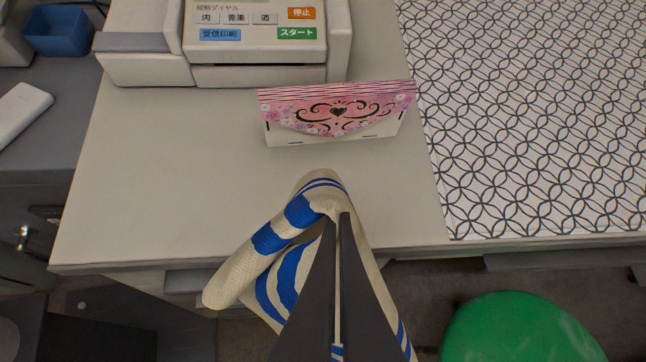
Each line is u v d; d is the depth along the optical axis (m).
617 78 0.558
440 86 0.528
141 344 0.879
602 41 0.595
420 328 1.049
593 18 0.621
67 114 0.606
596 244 0.439
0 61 0.624
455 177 0.458
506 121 0.505
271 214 0.420
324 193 0.216
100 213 0.407
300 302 0.108
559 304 1.107
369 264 0.208
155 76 0.470
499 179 0.461
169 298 0.649
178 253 0.392
